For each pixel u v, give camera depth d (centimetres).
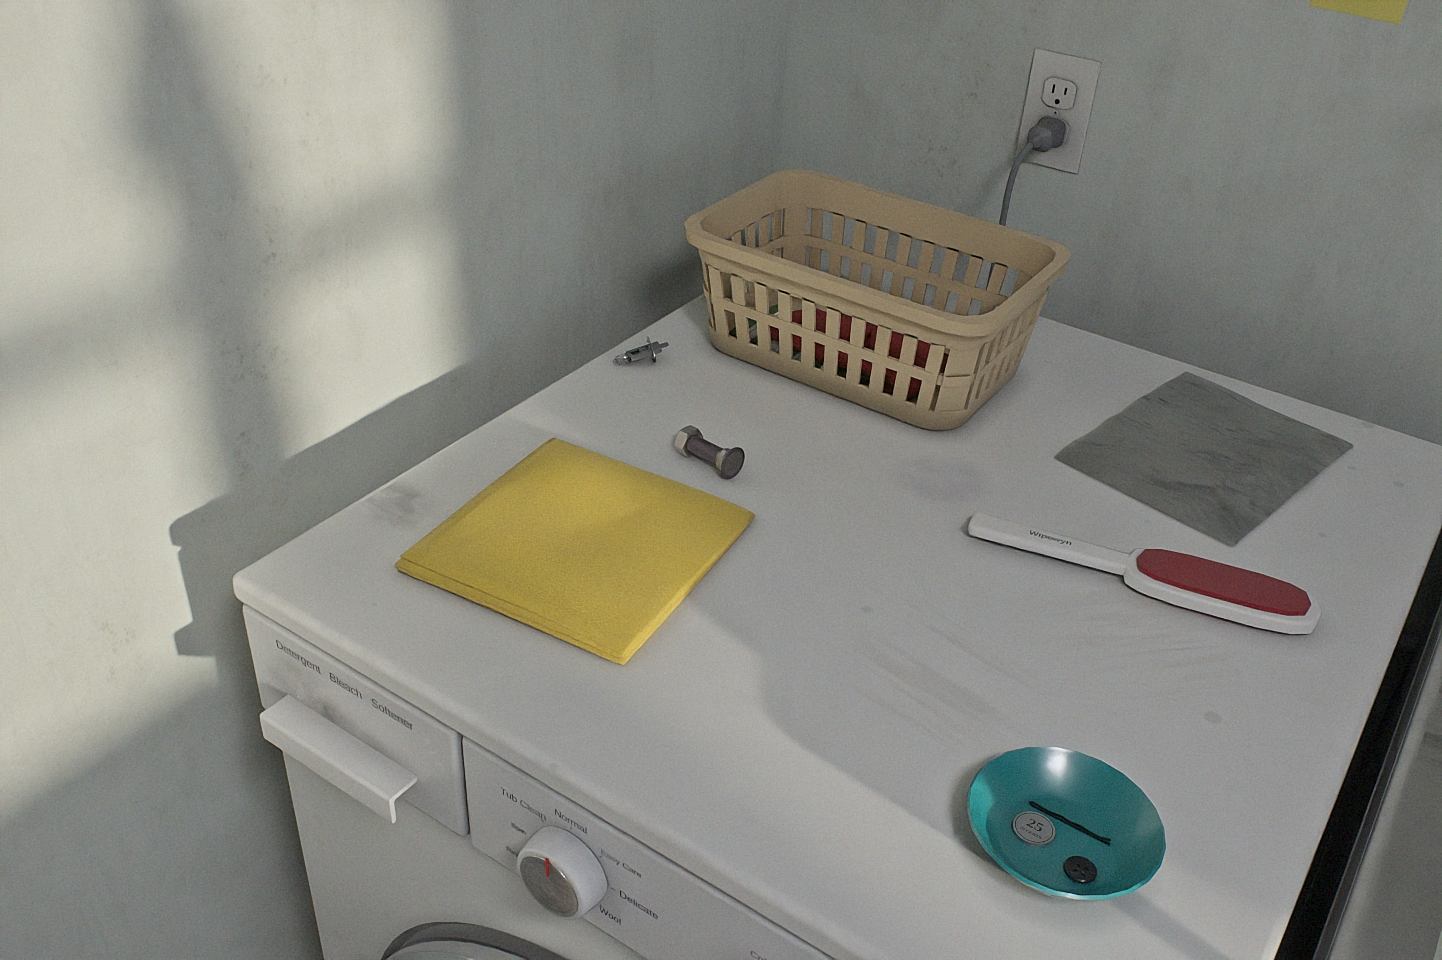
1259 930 70.3
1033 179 136.9
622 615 87.4
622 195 130.9
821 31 143.4
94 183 83.0
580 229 127.2
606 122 124.5
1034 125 133.8
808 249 139.9
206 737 109.4
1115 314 138.4
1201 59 122.0
